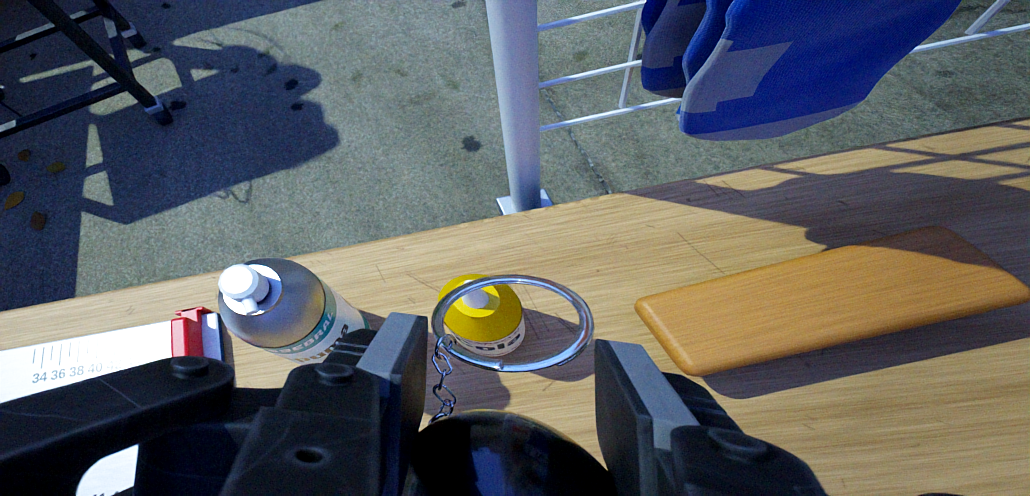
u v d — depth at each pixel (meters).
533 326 0.365
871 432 0.296
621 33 1.322
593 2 1.402
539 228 0.404
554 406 0.335
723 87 0.247
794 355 0.323
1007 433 0.285
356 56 1.493
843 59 0.238
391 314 0.121
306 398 0.078
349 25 1.574
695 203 0.388
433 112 1.318
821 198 0.370
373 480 0.053
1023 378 0.296
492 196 1.149
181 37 1.729
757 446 0.070
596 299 0.365
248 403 0.085
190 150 1.434
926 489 0.279
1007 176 0.353
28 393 0.415
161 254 1.262
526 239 0.402
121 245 1.304
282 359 0.392
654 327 0.316
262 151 1.374
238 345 0.406
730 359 0.297
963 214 0.346
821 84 0.250
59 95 1.704
